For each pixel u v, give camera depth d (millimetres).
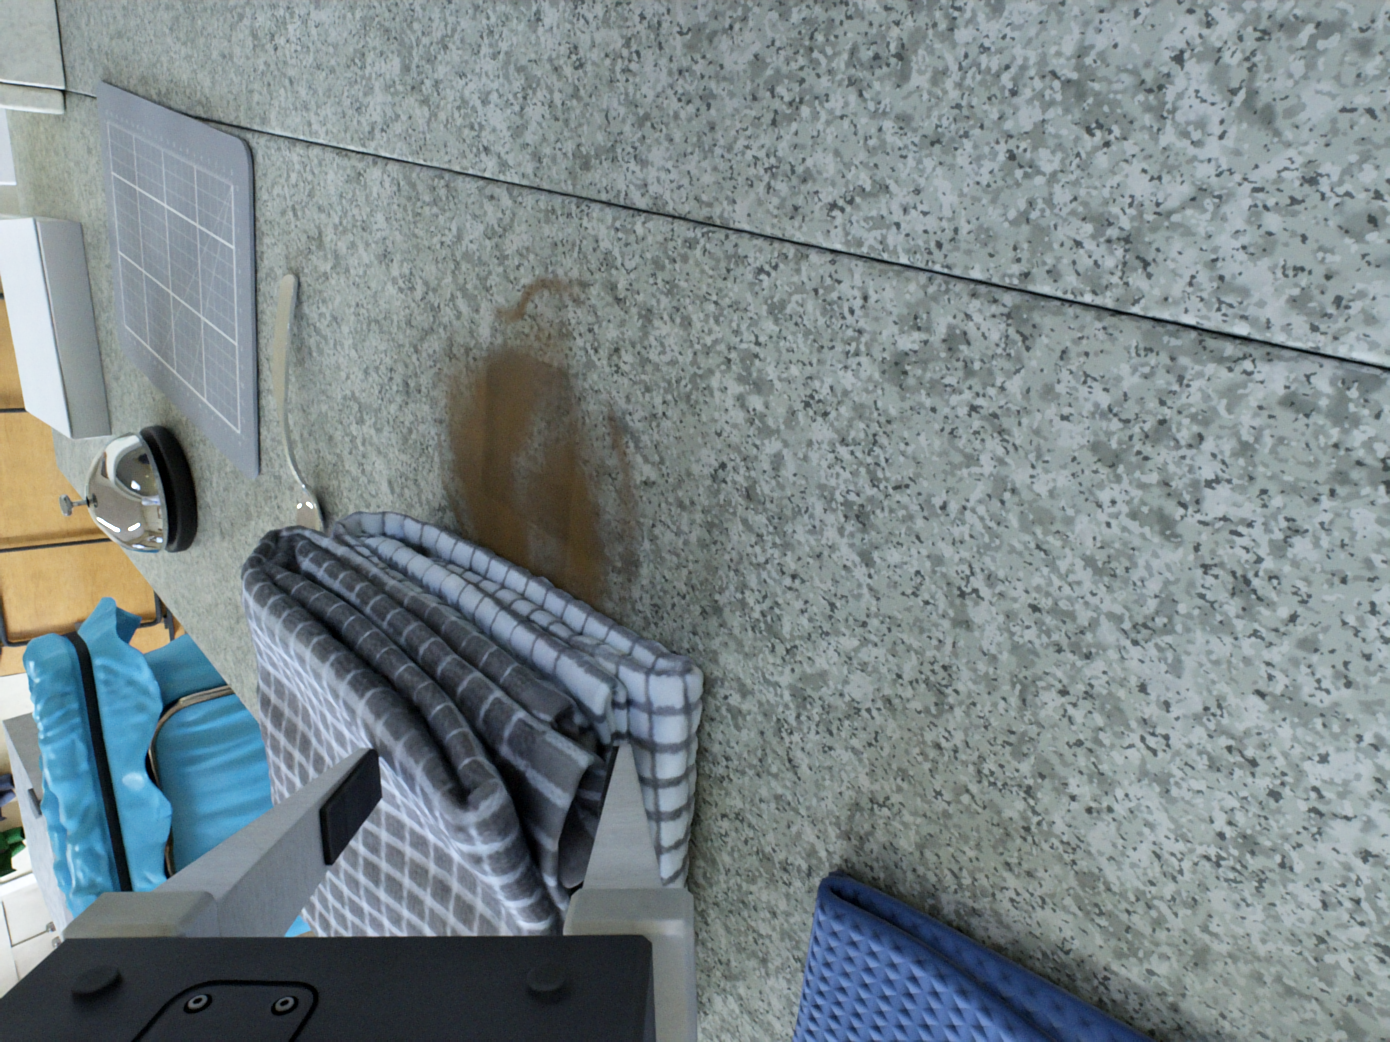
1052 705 176
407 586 291
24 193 740
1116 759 169
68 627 3732
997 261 168
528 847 214
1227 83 137
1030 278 164
